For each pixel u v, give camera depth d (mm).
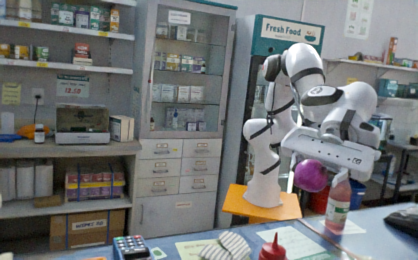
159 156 2274
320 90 862
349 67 3312
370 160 685
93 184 2134
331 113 796
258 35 2168
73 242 2129
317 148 746
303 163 697
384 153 3205
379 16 3343
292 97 1355
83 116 1938
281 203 1505
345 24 3177
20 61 1928
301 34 2306
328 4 3049
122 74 2411
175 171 2348
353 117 759
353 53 3296
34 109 2220
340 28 3164
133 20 2368
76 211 2017
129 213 2241
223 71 2348
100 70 2122
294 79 1044
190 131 2332
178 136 2301
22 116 2199
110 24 2156
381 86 3434
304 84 1042
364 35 3306
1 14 1882
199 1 2167
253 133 1420
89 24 2127
